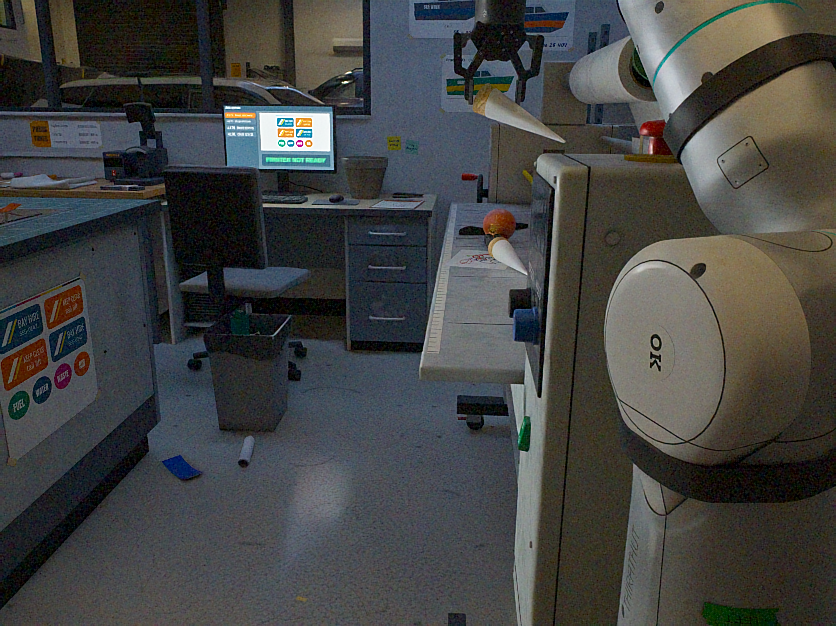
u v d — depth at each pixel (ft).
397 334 11.585
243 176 9.098
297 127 12.303
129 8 59.480
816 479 1.137
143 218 11.420
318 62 59.749
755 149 1.363
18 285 5.616
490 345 3.105
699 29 1.477
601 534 2.254
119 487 7.511
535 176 2.460
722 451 1.124
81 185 11.840
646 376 1.248
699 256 1.124
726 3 1.457
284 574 6.138
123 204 7.381
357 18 58.532
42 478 6.020
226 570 6.183
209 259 9.591
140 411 7.819
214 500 7.281
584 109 7.485
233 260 9.581
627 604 1.440
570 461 2.190
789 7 1.451
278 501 7.275
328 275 13.600
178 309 12.083
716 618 1.251
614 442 2.161
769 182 1.362
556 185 1.984
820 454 1.134
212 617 5.613
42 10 12.697
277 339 8.498
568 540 2.269
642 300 1.242
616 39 12.034
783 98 1.359
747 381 1.049
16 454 5.642
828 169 1.314
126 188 11.346
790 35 1.412
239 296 10.194
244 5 58.918
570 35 12.064
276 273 10.640
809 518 1.165
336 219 13.180
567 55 12.165
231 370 8.578
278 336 8.550
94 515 6.993
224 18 59.328
